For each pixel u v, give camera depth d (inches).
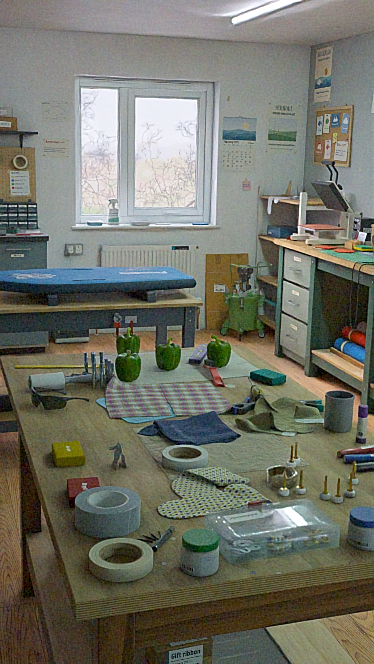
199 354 113.50
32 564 106.03
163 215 277.37
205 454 76.69
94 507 62.96
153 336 270.17
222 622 60.84
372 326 192.73
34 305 158.82
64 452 76.48
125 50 255.61
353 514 61.99
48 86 251.28
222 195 275.35
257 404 92.14
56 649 88.45
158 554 60.17
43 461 76.80
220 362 108.86
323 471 76.06
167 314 165.73
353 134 247.85
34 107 251.43
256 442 82.84
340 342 220.54
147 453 79.34
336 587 63.19
